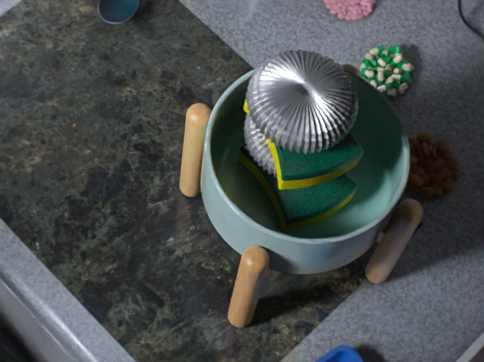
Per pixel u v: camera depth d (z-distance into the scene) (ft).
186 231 3.500
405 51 3.883
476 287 3.513
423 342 3.415
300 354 3.361
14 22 3.780
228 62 3.789
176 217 3.518
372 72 3.755
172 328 3.356
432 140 3.706
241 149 3.162
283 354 3.353
